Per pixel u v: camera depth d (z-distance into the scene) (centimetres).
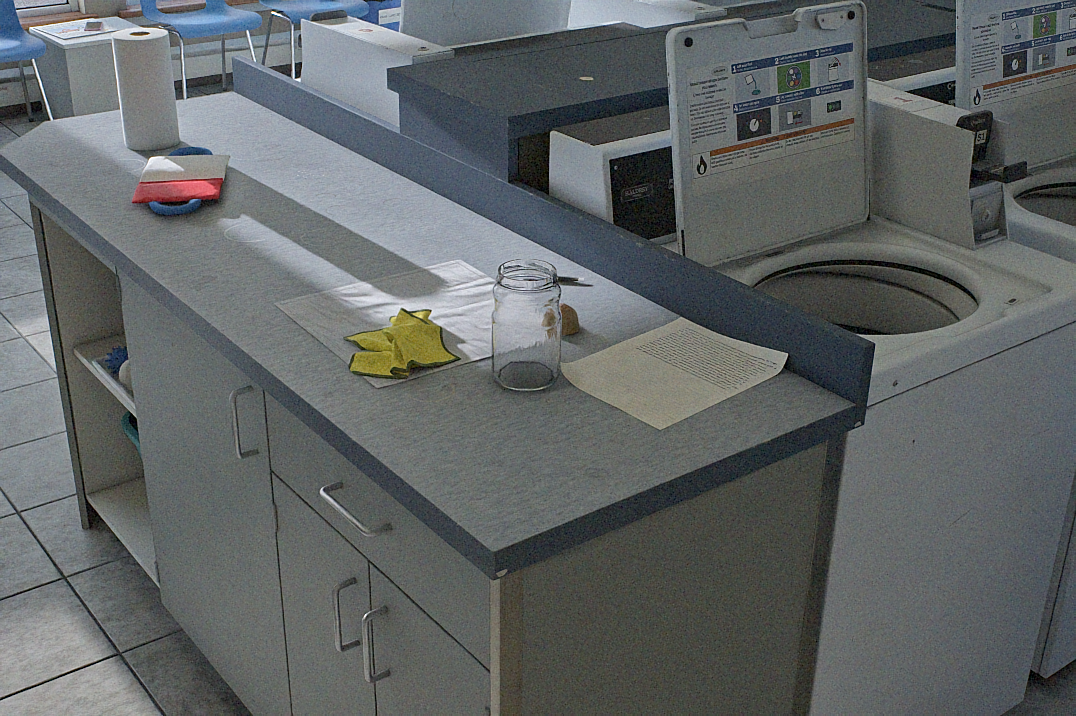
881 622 213.3
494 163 235.5
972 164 228.4
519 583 156.8
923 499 207.1
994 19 255.6
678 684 184.9
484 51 275.8
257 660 233.3
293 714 225.3
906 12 310.2
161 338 230.1
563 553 159.9
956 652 233.6
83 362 287.9
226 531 228.7
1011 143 267.1
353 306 205.6
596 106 237.3
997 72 259.5
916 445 200.0
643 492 159.3
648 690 181.0
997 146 231.0
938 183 231.3
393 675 186.9
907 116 232.9
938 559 217.1
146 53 265.7
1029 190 273.7
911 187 236.2
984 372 204.2
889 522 203.4
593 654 170.7
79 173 260.7
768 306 188.9
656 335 198.2
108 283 291.4
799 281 243.7
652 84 247.2
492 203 239.3
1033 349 210.8
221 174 256.2
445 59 261.4
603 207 220.0
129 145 274.8
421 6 282.8
